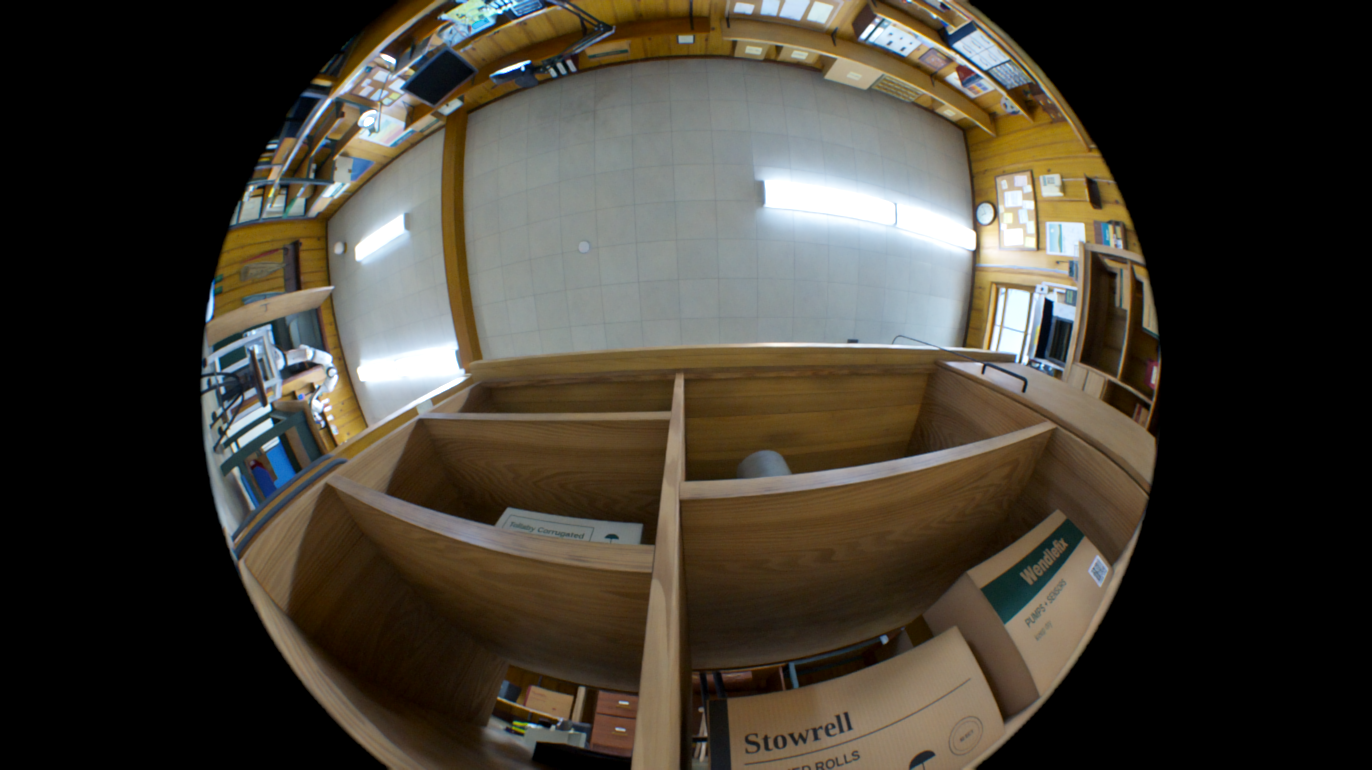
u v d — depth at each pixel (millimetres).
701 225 1742
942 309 1851
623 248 1810
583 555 178
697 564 293
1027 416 295
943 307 1842
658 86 1295
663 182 1622
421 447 417
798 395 669
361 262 1678
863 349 618
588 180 1606
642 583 185
